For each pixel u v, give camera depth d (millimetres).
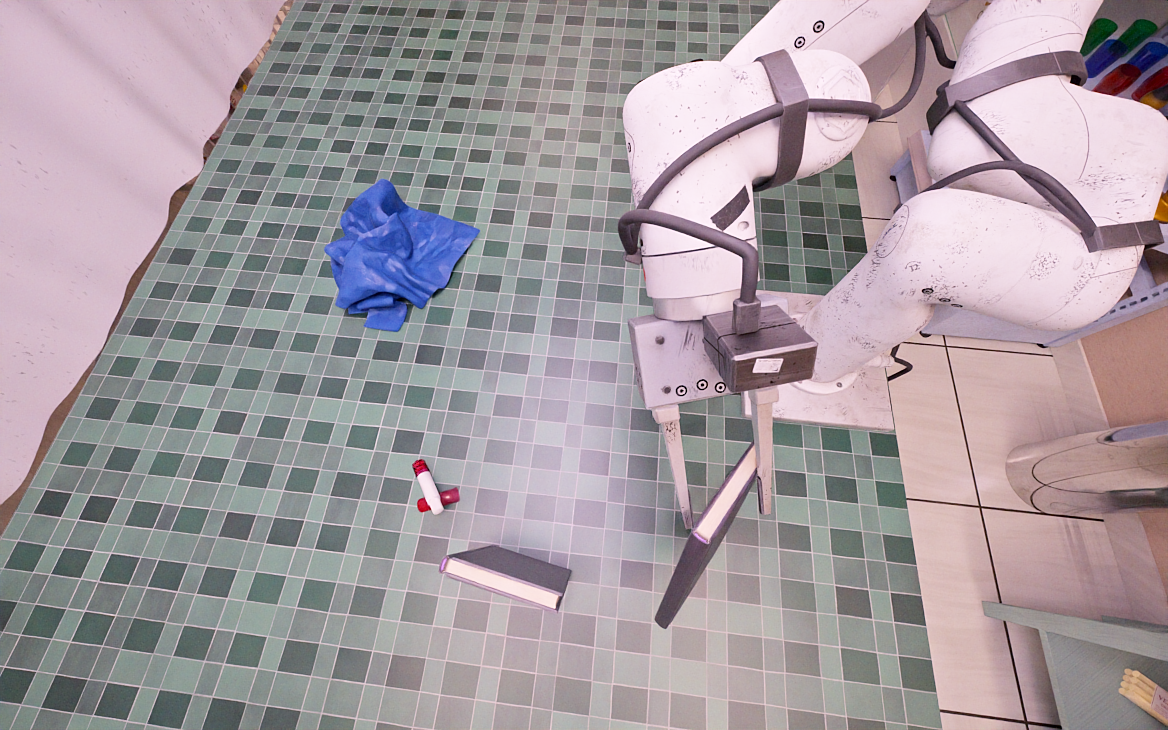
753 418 334
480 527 582
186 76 788
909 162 1593
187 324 702
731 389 218
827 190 777
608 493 594
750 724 499
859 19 330
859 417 610
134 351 686
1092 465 1064
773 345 210
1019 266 350
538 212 771
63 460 625
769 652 524
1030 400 1368
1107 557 1203
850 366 554
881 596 543
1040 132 357
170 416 646
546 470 607
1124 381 1226
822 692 509
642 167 269
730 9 965
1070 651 992
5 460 596
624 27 949
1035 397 1371
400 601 551
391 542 577
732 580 553
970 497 1267
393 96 884
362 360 673
